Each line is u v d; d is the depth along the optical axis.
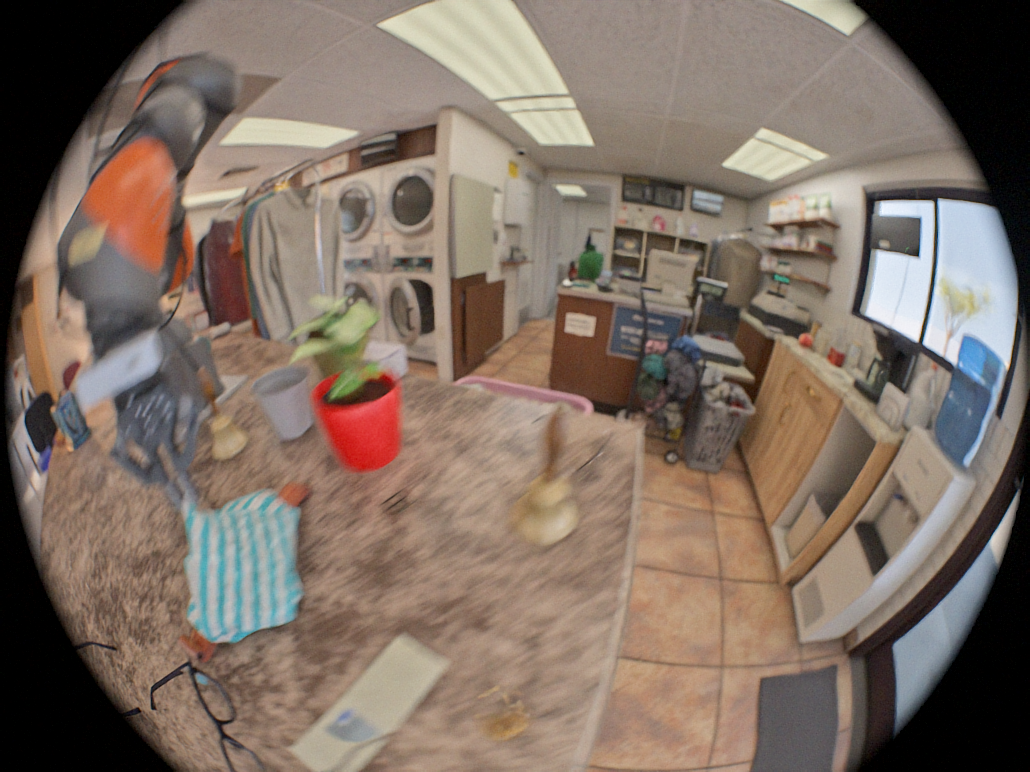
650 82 1.035
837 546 0.706
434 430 0.527
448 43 0.813
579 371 2.231
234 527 0.216
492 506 0.386
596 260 2.193
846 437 0.857
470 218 2.181
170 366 0.395
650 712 0.593
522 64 1.047
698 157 2.044
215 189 2.010
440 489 0.406
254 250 0.864
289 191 0.918
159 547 0.192
